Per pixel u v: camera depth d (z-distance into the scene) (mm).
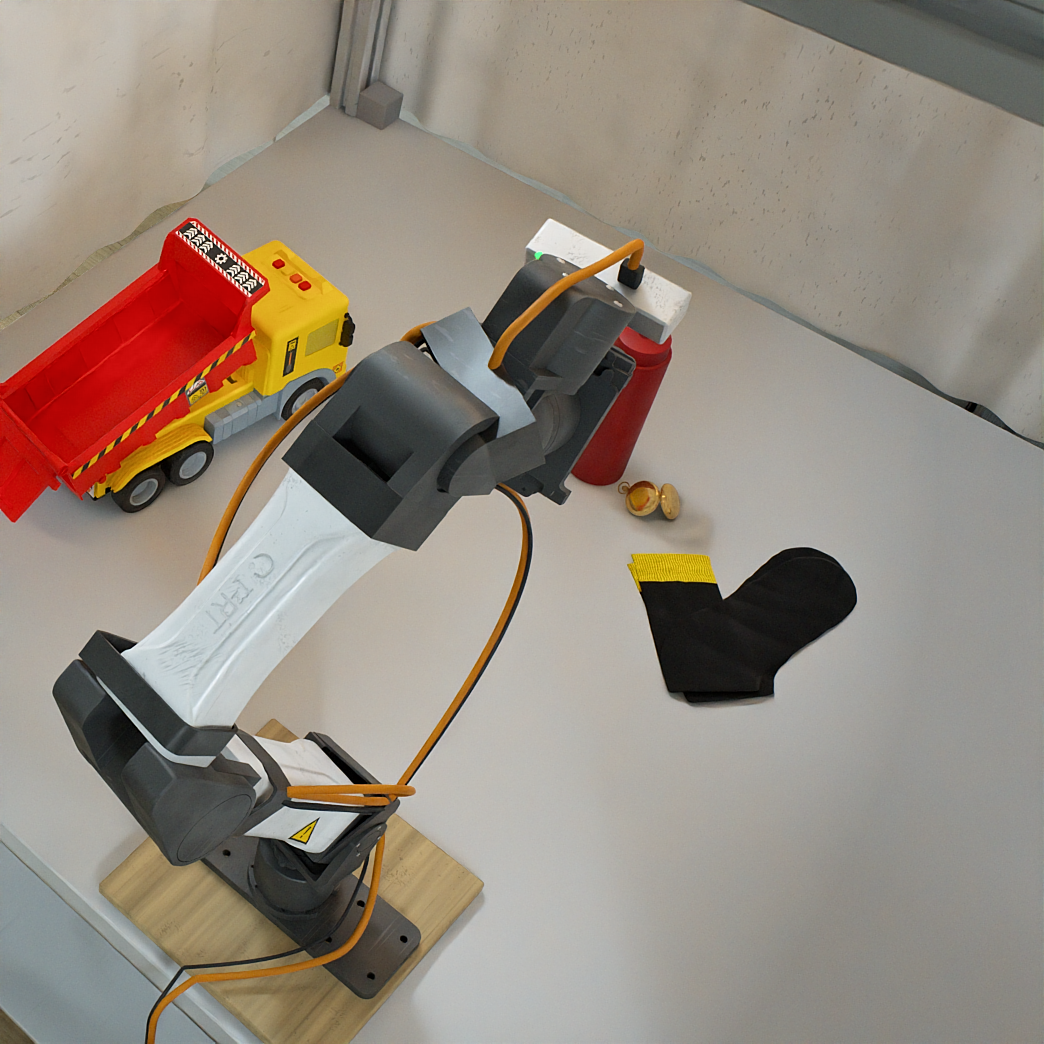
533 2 1606
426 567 1378
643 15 1519
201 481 1449
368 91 1798
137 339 1422
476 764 1244
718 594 1349
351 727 1269
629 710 1276
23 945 1798
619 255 777
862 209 1469
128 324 1407
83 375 1417
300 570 758
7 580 1374
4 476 1335
